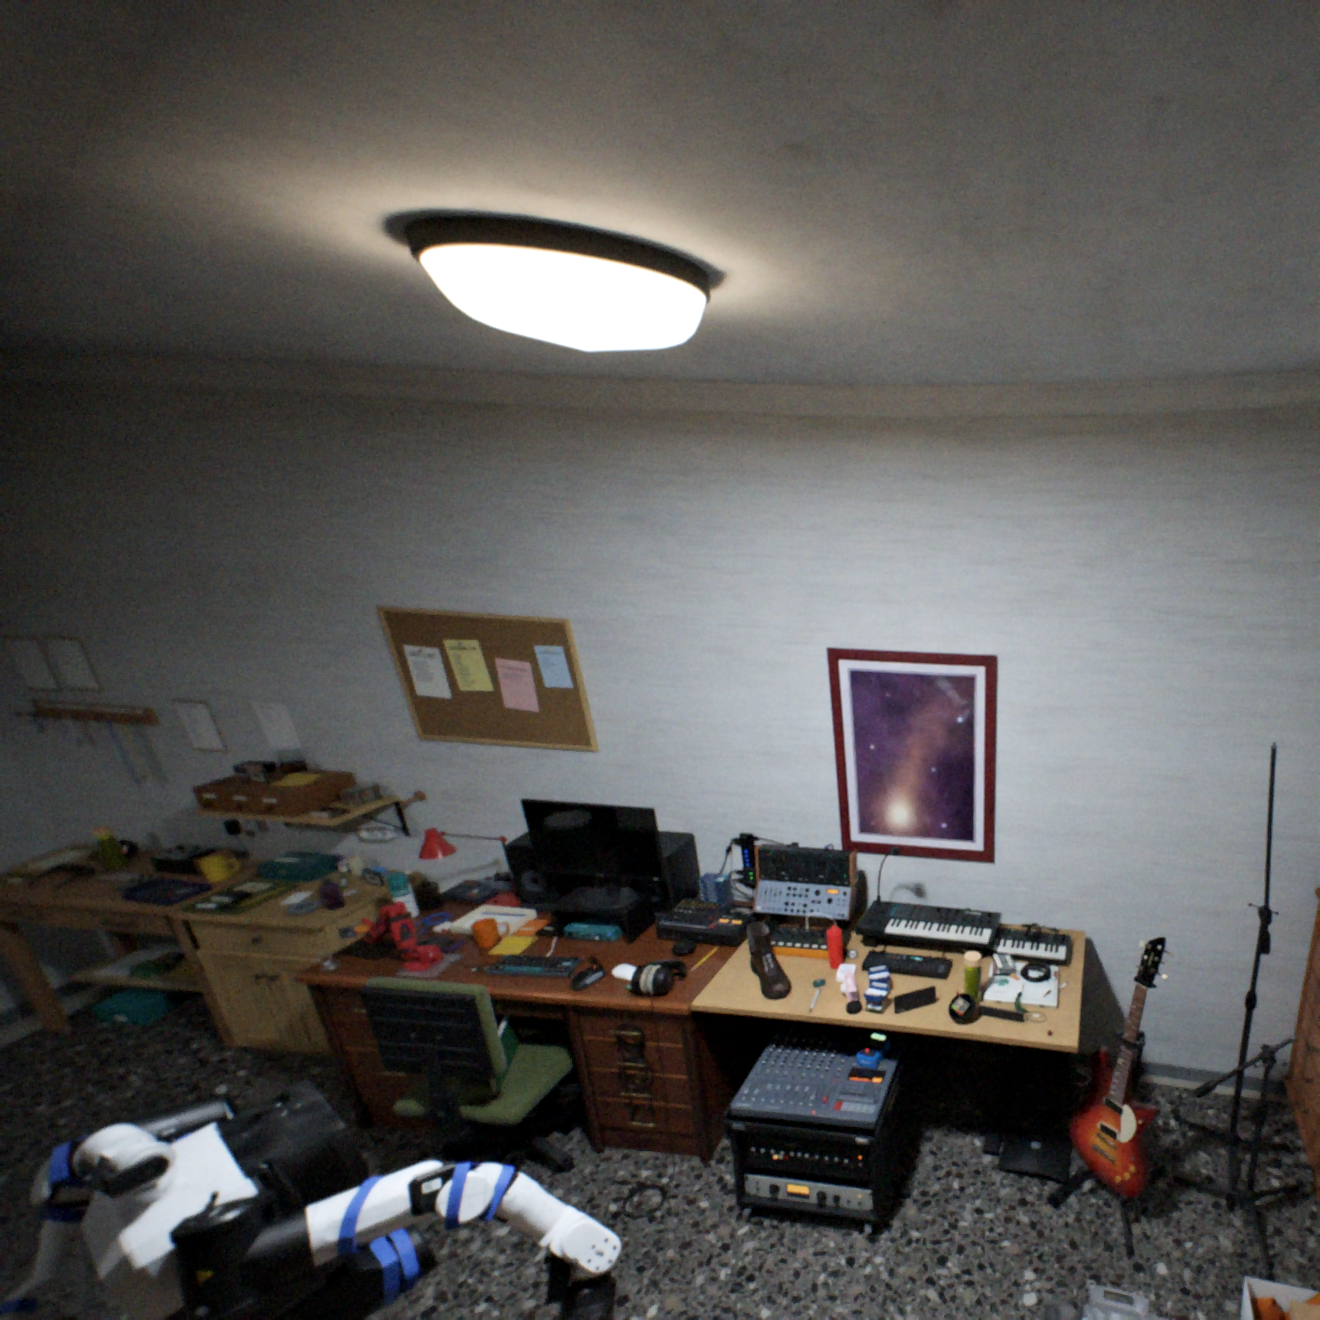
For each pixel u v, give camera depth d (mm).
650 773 3441
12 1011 4035
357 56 695
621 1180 3081
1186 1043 3503
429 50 677
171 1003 4109
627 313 1211
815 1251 2792
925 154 826
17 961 3836
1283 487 2612
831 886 3236
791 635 3087
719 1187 3038
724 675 3202
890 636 3018
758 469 2872
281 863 3747
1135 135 786
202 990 3733
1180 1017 3457
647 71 688
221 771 3805
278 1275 1290
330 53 692
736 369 2376
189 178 1024
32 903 3636
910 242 1107
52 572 3541
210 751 3771
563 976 3014
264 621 3464
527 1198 1477
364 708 3551
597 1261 1495
